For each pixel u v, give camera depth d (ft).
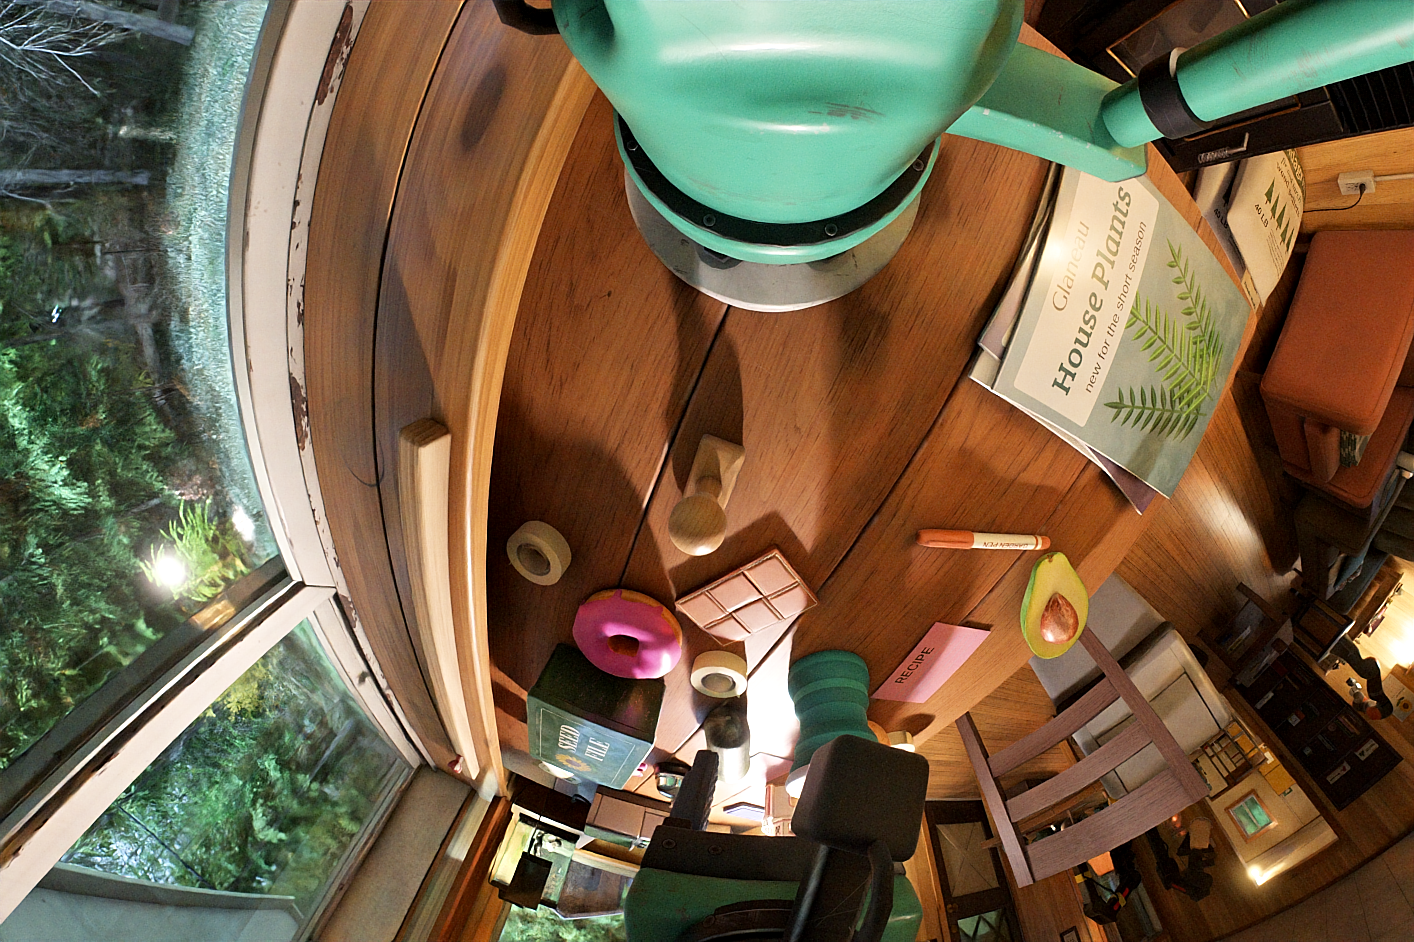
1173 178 0.349
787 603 0.901
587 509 0.878
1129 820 0.822
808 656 1.010
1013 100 0.235
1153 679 1.351
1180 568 3.364
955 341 0.629
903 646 0.980
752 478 0.798
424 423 0.491
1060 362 0.564
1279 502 2.512
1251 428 2.268
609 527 0.893
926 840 5.788
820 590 0.918
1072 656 1.997
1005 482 0.736
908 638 0.964
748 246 0.331
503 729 1.625
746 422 0.748
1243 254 1.197
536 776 1.966
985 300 0.586
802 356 0.681
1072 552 0.793
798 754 0.779
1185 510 2.974
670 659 0.921
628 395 0.748
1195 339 0.458
